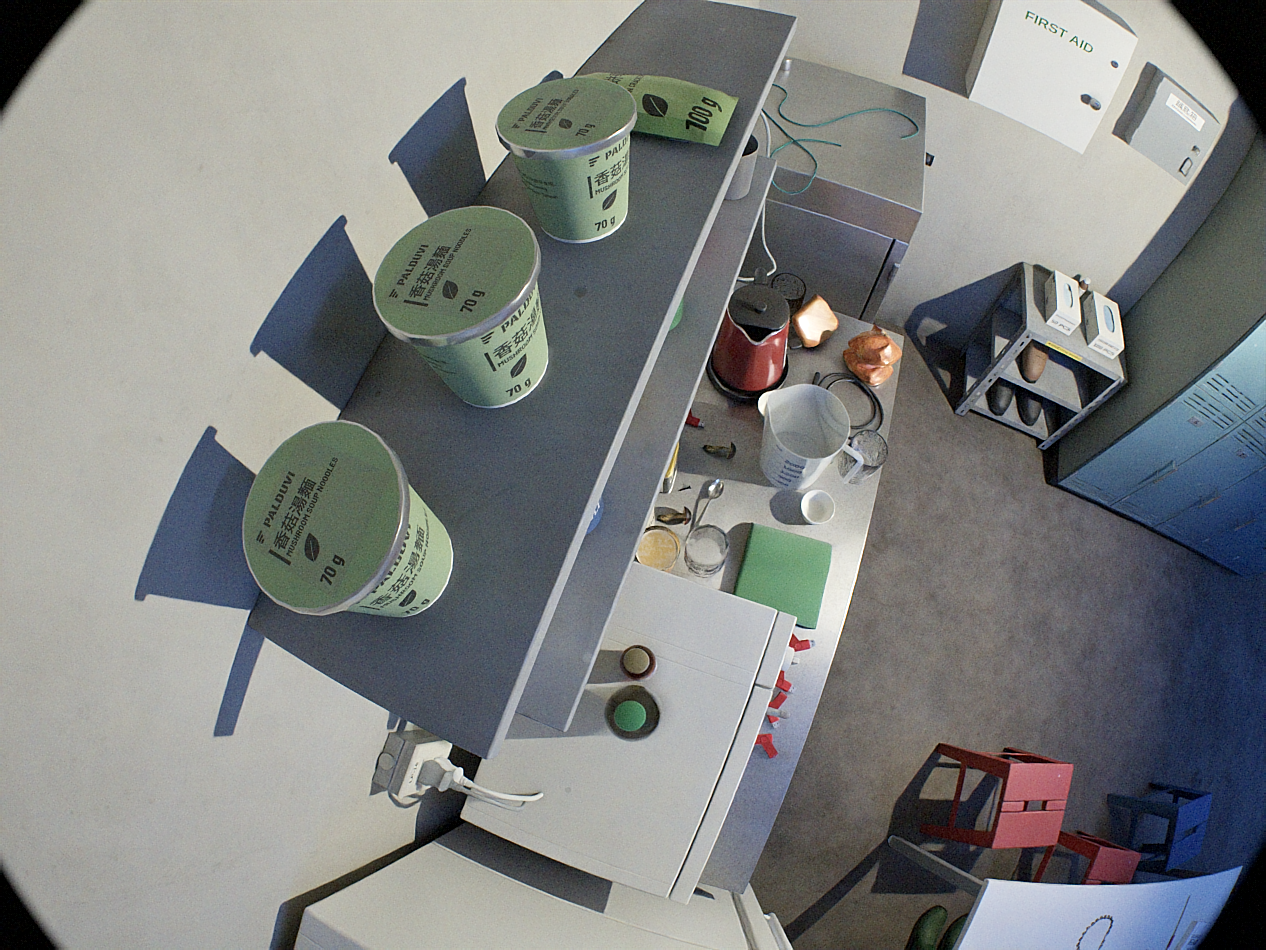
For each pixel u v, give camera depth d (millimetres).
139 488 235
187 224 211
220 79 184
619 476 654
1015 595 1856
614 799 754
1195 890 748
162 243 201
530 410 384
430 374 400
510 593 346
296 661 418
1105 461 1618
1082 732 1646
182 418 254
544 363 385
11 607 155
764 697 791
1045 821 1197
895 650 1839
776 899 1586
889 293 2104
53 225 134
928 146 1415
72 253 151
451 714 323
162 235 199
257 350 296
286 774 427
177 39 144
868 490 1156
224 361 273
